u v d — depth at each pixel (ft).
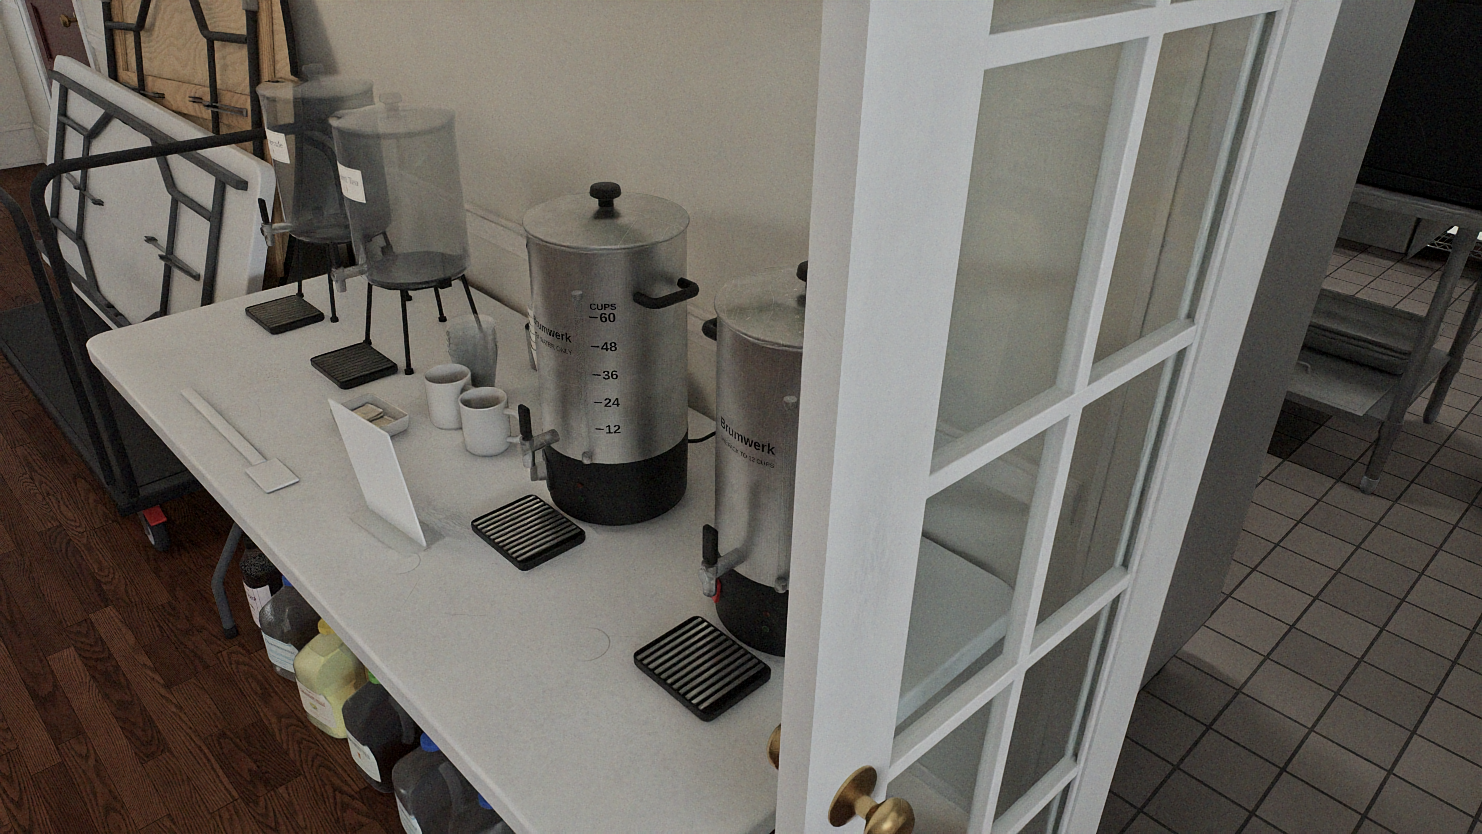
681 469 5.322
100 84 10.958
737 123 5.440
